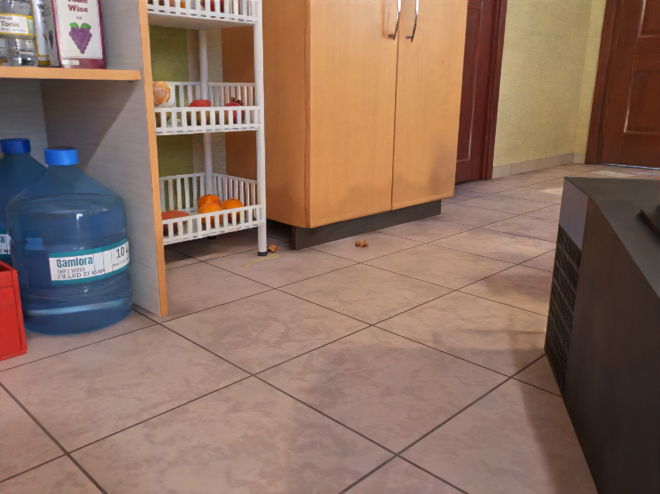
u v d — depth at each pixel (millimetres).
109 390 1006
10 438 870
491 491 767
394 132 2004
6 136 1526
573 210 997
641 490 618
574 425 906
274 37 1752
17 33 1066
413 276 1622
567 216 1040
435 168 2216
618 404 705
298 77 1711
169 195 1854
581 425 866
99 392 999
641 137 3780
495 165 3368
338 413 942
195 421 916
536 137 3659
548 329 1148
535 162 3690
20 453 835
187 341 1198
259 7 1611
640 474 623
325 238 1947
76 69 1100
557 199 2755
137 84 1206
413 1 1940
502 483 783
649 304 624
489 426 912
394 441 870
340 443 864
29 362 1103
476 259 1788
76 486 768
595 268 840
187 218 1578
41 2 1233
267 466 811
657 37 3620
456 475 797
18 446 851
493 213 2438
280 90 1775
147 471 798
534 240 2017
